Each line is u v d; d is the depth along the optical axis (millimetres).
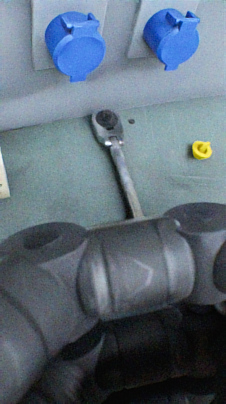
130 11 315
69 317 62
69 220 364
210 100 521
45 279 61
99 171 405
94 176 400
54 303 59
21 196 367
